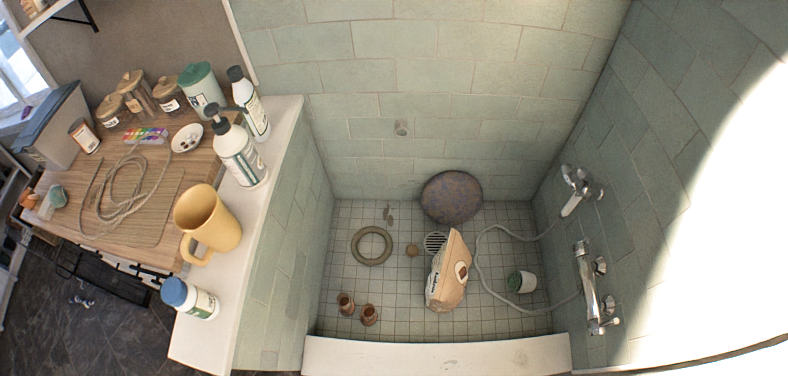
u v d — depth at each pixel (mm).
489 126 859
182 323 418
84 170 612
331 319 933
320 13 599
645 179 504
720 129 296
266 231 609
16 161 1203
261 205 577
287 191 731
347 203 1222
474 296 964
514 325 887
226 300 453
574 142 831
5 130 899
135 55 660
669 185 427
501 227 1112
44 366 772
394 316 937
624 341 490
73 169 618
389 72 727
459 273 853
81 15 509
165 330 1107
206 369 372
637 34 489
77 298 1094
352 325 920
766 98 195
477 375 711
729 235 268
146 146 652
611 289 586
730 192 274
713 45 285
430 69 713
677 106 399
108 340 1012
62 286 1155
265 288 585
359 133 913
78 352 916
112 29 574
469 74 716
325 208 1086
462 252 881
